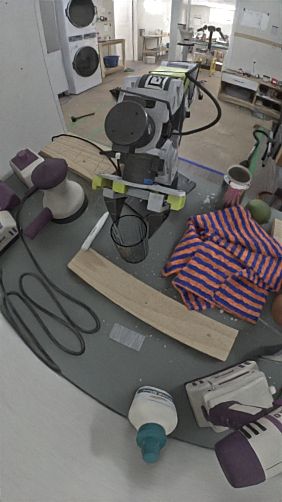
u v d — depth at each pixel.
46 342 0.260
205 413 0.156
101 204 0.478
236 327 0.307
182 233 0.438
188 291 0.342
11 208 0.435
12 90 0.450
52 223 0.431
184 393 0.227
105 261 0.365
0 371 0.126
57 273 0.354
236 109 2.706
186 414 0.200
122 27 4.147
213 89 3.269
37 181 0.343
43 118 0.623
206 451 0.143
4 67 0.380
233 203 0.427
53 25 1.927
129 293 0.328
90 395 0.215
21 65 0.430
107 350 0.270
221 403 0.156
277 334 0.292
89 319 0.303
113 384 0.230
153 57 4.657
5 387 0.107
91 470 0.055
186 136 2.063
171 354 0.274
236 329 0.304
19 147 0.577
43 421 0.095
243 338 0.292
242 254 0.368
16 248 0.376
